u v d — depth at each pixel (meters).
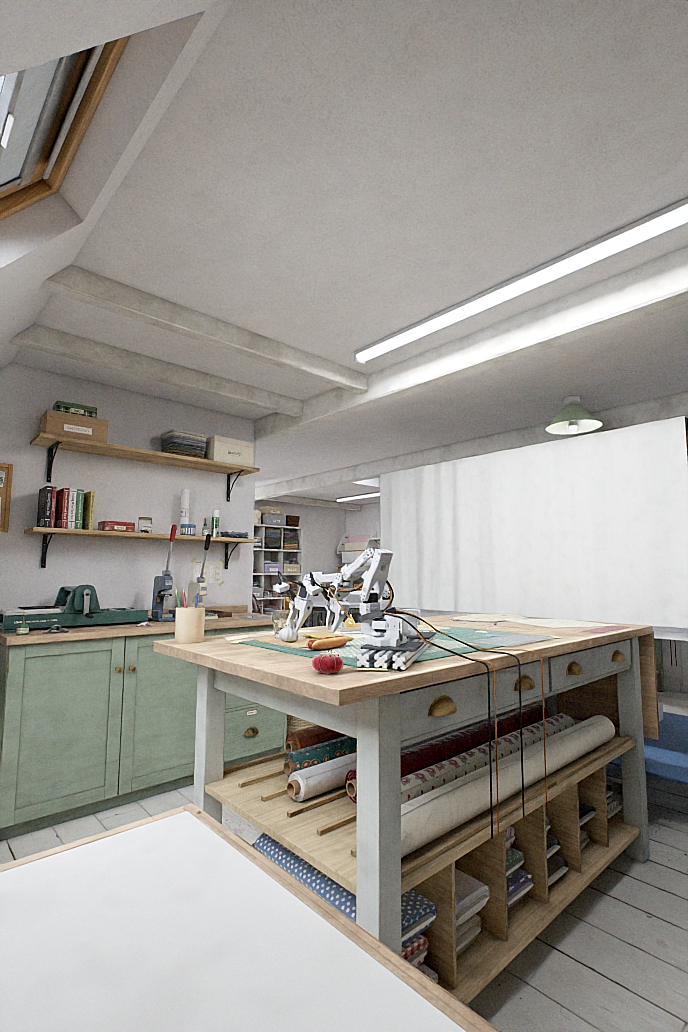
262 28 1.036
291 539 7.447
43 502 2.613
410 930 1.176
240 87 1.162
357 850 1.090
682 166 1.382
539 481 2.768
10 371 2.703
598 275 1.890
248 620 2.940
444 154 1.346
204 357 2.630
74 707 2.330
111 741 2.418
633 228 1.600
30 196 1.391
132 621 2.690
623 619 2.411
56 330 2.334
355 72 1.126
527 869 1.607
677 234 1.659
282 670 1.149
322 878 1.345
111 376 2.893
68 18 0.701
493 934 1.422
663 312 2.156
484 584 2.974
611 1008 1.336
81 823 2.300
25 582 2.680
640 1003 1.351
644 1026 1.283
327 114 1.230
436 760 1.667
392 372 2.713
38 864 0.499
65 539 2.823
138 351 2.562
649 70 1.118
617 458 2.484
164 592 2.888
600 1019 1.302
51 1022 0.325
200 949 0.388
